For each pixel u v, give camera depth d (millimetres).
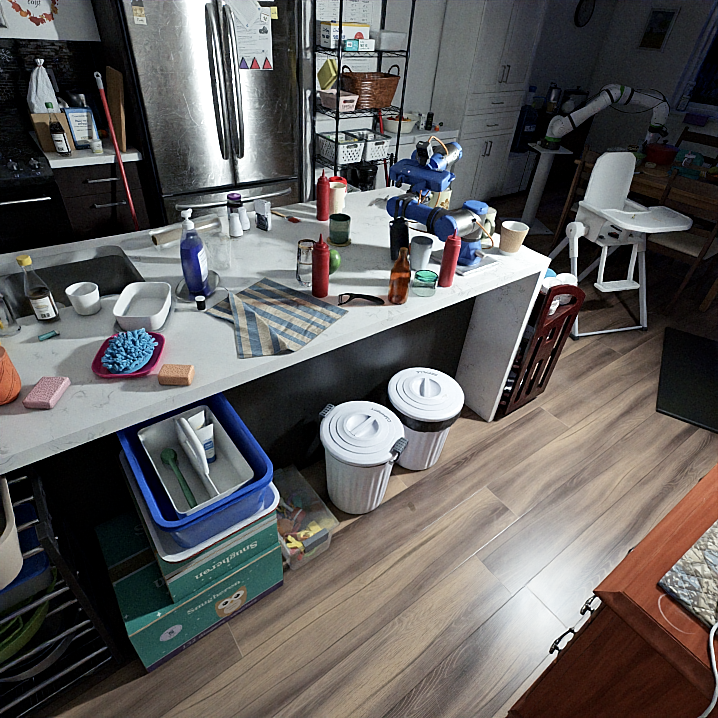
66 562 1104
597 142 5805
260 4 2467
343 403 1874
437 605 1650
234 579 1444
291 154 3019
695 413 2527
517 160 4999
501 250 1843
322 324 1369
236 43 2451
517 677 1495
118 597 1349
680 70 4941
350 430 1750
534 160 5143
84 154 2503
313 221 1988
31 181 2330
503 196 5298
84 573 1371
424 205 1665
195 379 1143
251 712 1378
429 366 2260
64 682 1401
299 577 1695
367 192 2331
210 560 1335
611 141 5675
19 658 1197
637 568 932
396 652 1525
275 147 2927
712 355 2979
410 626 1590
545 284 2070
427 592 1684
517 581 1740
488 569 1768
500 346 2152
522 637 1588
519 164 5069
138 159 2611
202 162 2712
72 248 1641
